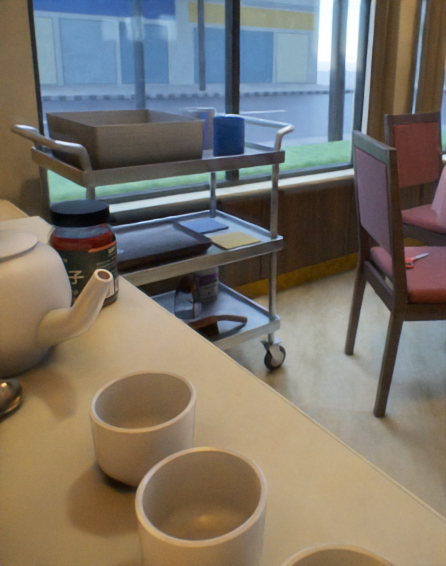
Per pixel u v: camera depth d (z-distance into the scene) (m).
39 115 2.039
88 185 1.502
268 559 0.322
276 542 0.333
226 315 2.025
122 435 0.347
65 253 0.593
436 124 2.898
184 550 0.269
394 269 1.759
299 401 1.970
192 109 2.096
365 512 0.357
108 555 0.322
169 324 0.592
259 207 2.672
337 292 2.885
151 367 0.511
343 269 3.170
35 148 1.830
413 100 3.252
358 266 2.195
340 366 2.198
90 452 0.403
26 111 1.924
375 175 1.820
